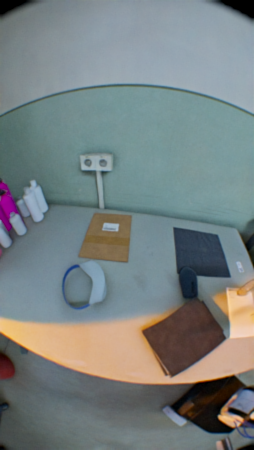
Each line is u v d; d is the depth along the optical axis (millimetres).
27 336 330
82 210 799
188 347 310
